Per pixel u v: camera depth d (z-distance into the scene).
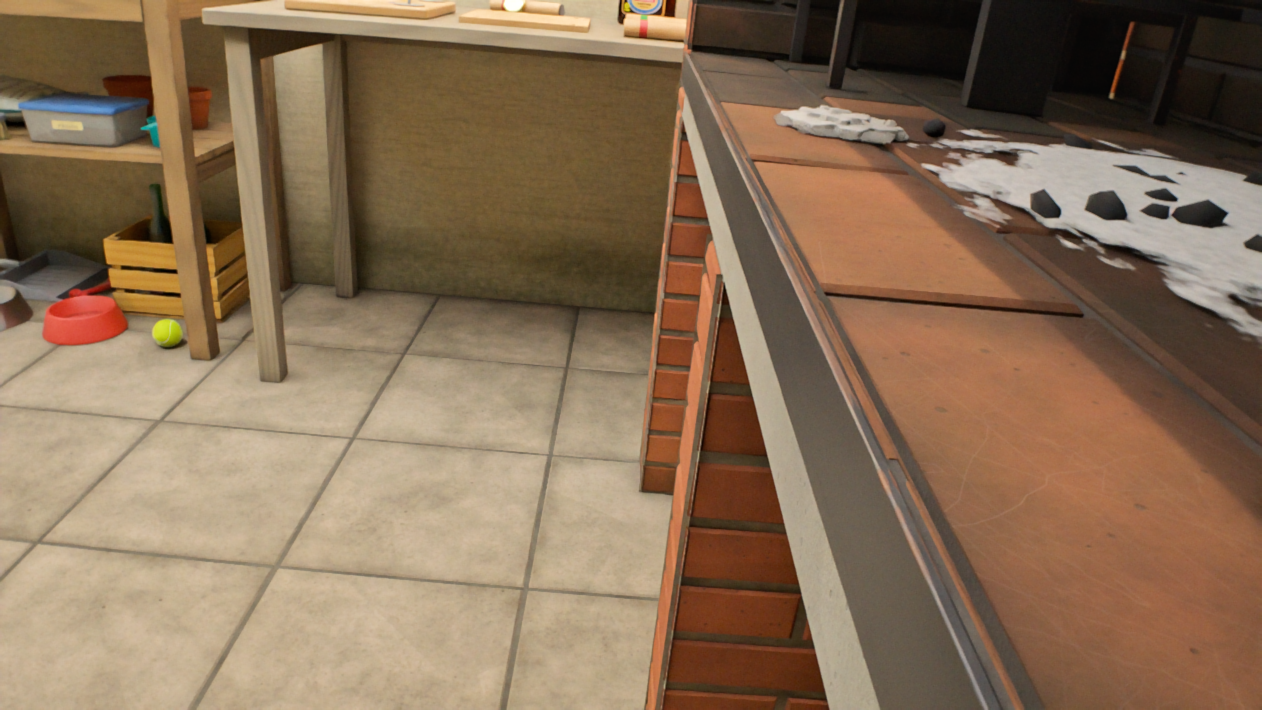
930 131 0.710
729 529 0.742
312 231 2.324
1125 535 0.197
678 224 1.364
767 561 0.752
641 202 2.275
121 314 2.020
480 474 1.601
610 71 2.129
